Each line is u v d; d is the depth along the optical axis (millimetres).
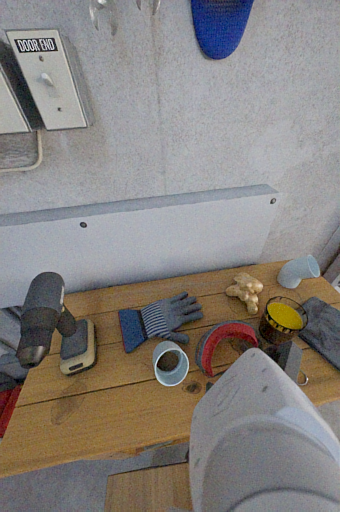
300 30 366
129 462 910
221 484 75
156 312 512
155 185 522
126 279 634
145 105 404
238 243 606
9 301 614
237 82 403
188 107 418
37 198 495
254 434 88
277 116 458
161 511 352
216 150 487
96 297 594
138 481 382
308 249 815
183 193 546
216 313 526
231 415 124
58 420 365
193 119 434
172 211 490
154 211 482
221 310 533
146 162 479
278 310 434
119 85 376
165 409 369
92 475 884
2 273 535
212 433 127
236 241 599
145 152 464
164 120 427
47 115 312
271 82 412
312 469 70
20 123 313
